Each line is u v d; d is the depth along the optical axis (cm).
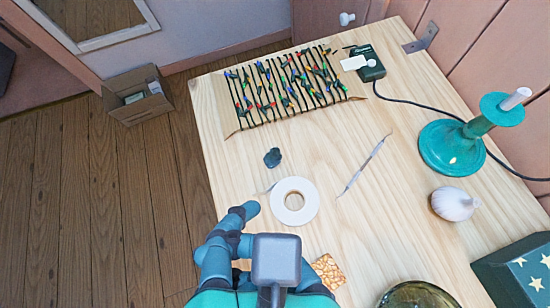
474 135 34.7
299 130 45.3
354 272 36.0
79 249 116.6
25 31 106.5
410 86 47.0
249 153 44.4
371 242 37.4
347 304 34.6
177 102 143.9
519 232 36.3
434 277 35.0
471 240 36.4
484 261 33.2
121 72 140.7
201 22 129.7
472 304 33.4
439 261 35.7
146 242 115.4
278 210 38.4
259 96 45.4
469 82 43.3
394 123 44.4
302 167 42.6
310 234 38.5
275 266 8.9
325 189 40.9
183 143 133.5
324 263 35.5
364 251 37.0
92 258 114.6
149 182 127.3
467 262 35.4
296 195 40.9
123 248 115.3
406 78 47.8
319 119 45.9
